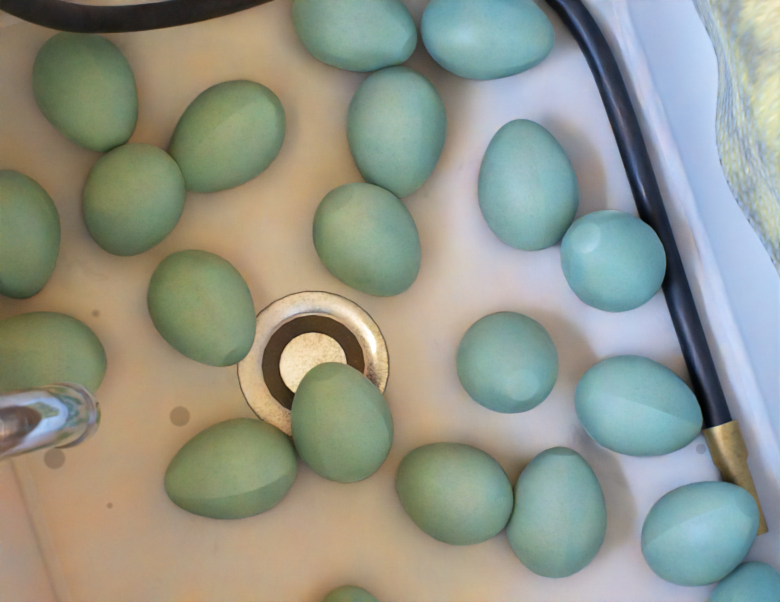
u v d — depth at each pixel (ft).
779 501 4.581
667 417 4.411
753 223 3.973
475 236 4.603
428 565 4.575
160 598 4.572
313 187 4.607
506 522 4.425
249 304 4.451
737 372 4.592
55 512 4.579
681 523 4.386
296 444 4.450
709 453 4.585
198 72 4.617
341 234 4.399
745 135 3.777
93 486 4.581
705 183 4.456
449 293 4.598
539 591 4.573
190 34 4.620
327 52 4.476
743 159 3.853
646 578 4.574
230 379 4.591
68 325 4.445
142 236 4.439
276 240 4.603
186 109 4.494
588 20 4.570
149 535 4.577
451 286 4.599
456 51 4.451
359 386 4.398
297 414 4.414
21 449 2.588
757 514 4.394
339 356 4.583
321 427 4.381
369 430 4.397
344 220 4.397
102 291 4.598
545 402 4.589
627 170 4.571
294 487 4.582
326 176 4.608
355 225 4.392
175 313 4.409
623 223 4.399
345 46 4.450
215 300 4.401
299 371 4.581
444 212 4.605
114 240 4.454
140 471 4.583
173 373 4.591
